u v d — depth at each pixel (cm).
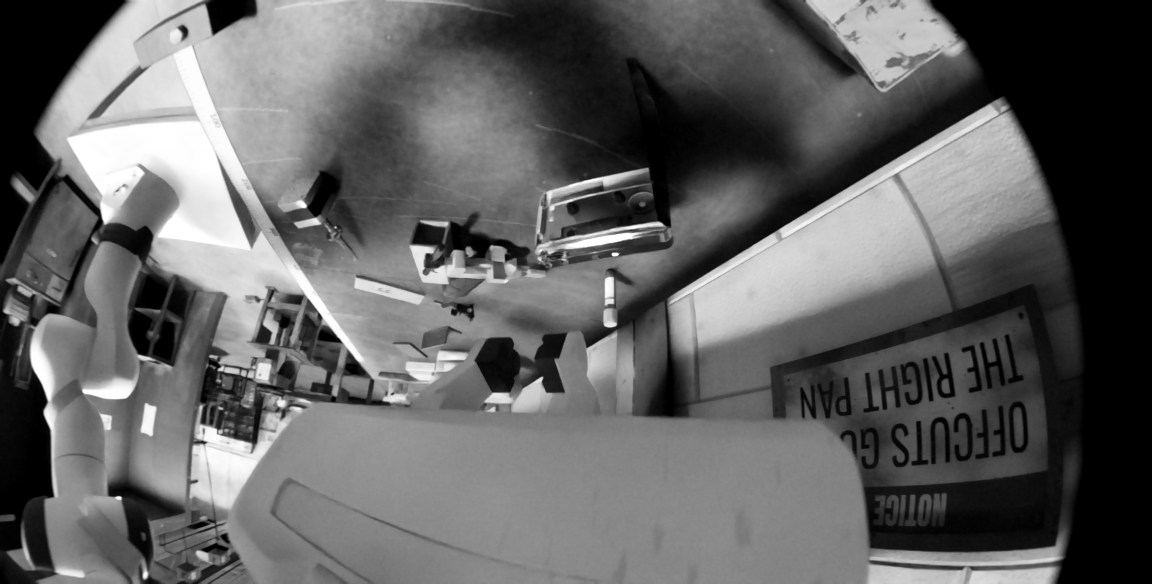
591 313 51.4
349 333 70.8
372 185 25.3
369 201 27.6
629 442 6.5
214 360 536.0
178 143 16.0
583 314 52.1
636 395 50.4
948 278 9.6
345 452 9.2
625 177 22.7
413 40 11.0
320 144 18.9
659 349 53.6
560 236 24.7
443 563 6.1
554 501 6.1
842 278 22.9
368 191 26.1
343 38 9.5
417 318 59.8
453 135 20.1
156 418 171.0
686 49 10.1
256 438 802.0
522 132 19.7
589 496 6.0
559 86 15.2
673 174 21.5
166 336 184.3
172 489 168.6
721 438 5.8
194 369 196.1
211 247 140.7
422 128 19.1
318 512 8.1
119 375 21.8
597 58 12.5
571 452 6.8
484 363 11.9
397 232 33.4
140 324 155.9
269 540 6.7
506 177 24.9
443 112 17.7
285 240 32.7
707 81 12.0
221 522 673.5
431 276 36.5
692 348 49.4
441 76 14.3
